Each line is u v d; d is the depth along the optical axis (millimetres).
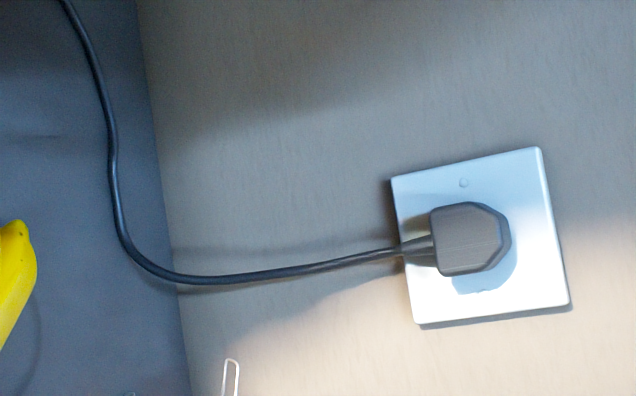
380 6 474
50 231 428
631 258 411
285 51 501
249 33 512
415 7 464
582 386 420
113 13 514
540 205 421
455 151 452
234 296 513
